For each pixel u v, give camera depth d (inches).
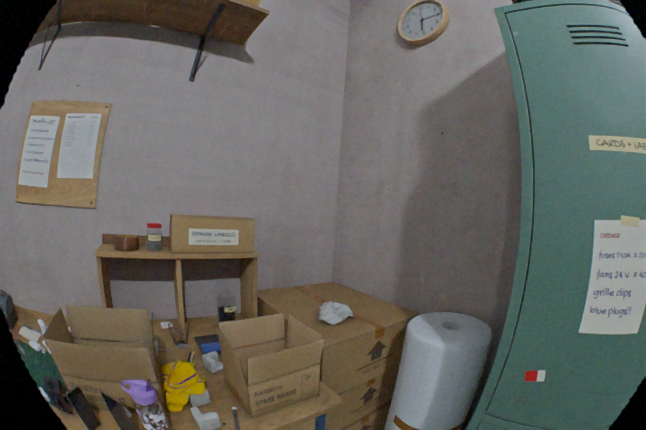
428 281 43.05
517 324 15.61
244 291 45.85
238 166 47.47
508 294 31.87
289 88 53.56
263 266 51.55
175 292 37.63
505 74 32.65
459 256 39.02
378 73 54.63
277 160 52.86
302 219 57.39
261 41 47.98
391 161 51.16
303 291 51.86
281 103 52.59
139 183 35.45
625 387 4.91
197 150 42.05
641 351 5.26
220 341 24.16
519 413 13.03
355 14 61.86
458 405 24.43
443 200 42.01
